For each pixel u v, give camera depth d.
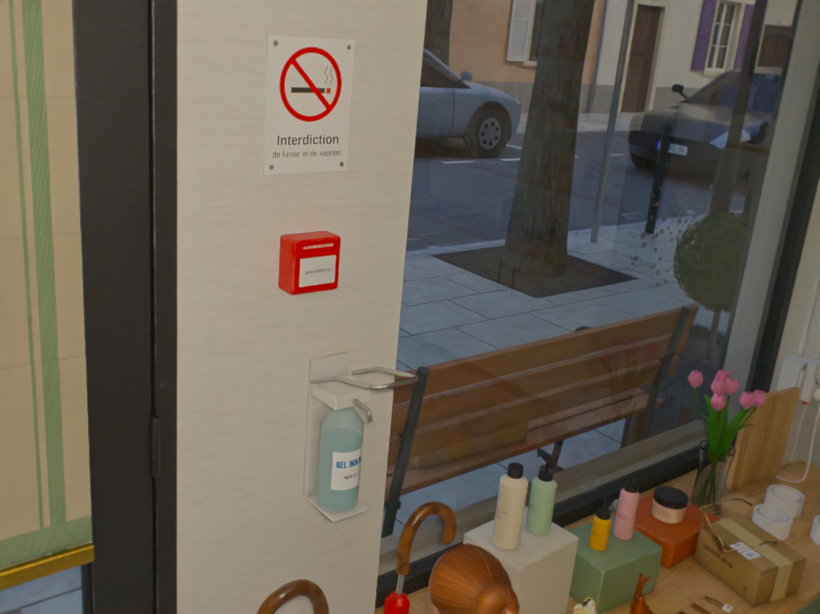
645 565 2.015
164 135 1.167
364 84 1.350
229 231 1.279
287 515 1.519
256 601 1.534
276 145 1.281
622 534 2.049
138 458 1.297
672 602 2.038
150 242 1.214
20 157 1.056
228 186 1.256
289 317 1.394
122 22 1.094
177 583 1.413
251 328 1.354
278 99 1.260
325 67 1.293
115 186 1.152
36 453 1.179
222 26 1.178
